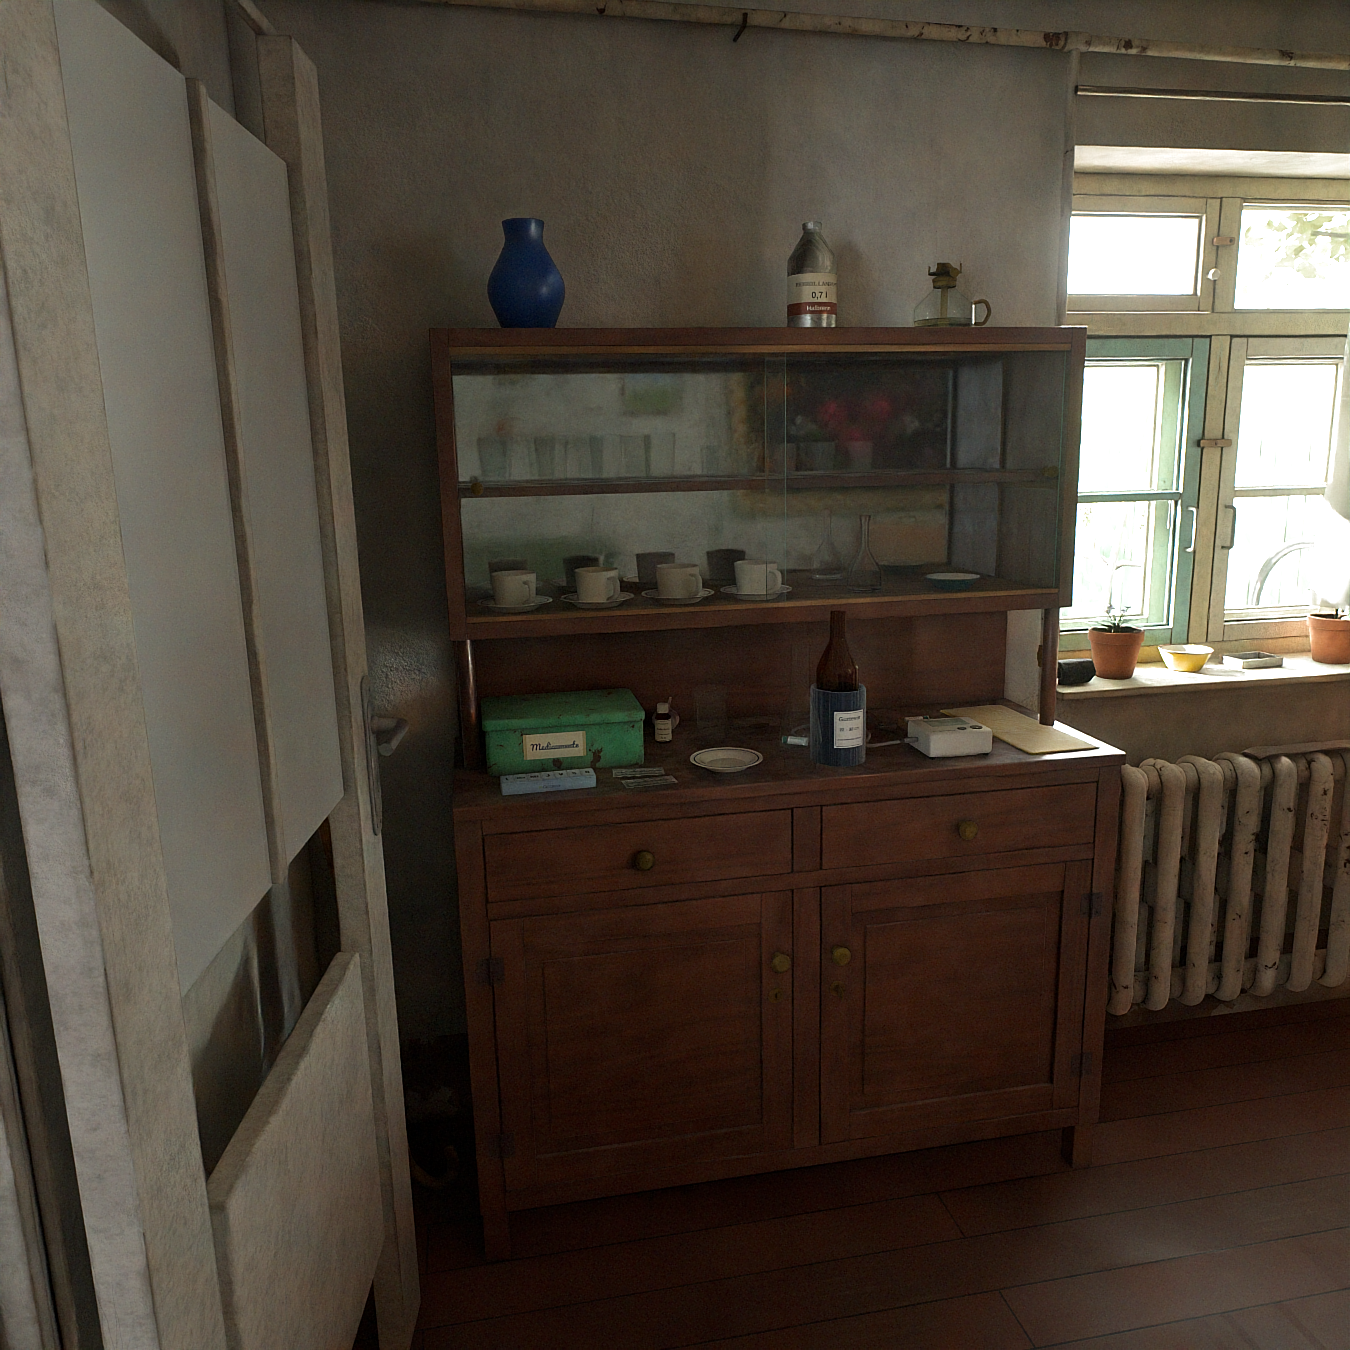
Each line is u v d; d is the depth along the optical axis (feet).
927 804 6.233
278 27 6.117
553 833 5.832
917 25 6.549
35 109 2.375
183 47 4.995
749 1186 6.885
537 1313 5.912
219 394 3.584
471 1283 6.136
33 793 2.464
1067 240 7.006
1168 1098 7.698
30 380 2.319
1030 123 7.042
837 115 6.799
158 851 2.866
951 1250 6.302
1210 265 8.172
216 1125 4.426
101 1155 2.660
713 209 6.770
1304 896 8.057
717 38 6.572
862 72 6.776
